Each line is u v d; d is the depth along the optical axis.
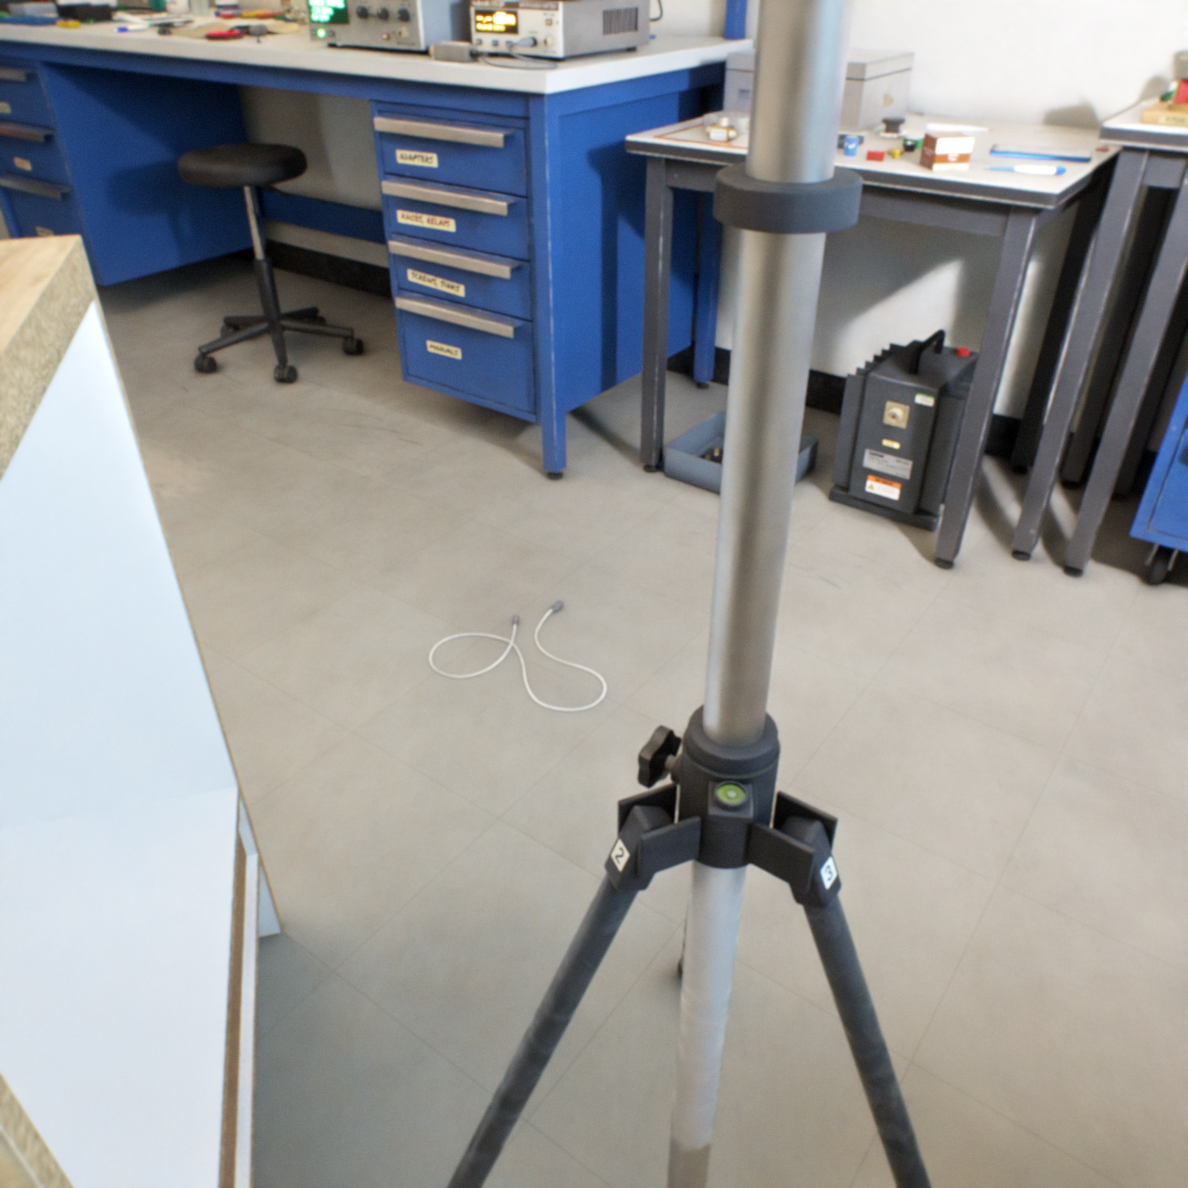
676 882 1.291
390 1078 1.072
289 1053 1.096
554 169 1.867
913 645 1.716
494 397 2.251
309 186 3.342
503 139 1.865
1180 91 1.475
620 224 2.181
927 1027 1.119
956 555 1.908
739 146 1.757
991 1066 1.081
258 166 2.480
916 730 1.534
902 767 1.467
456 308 2.179
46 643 0.927
